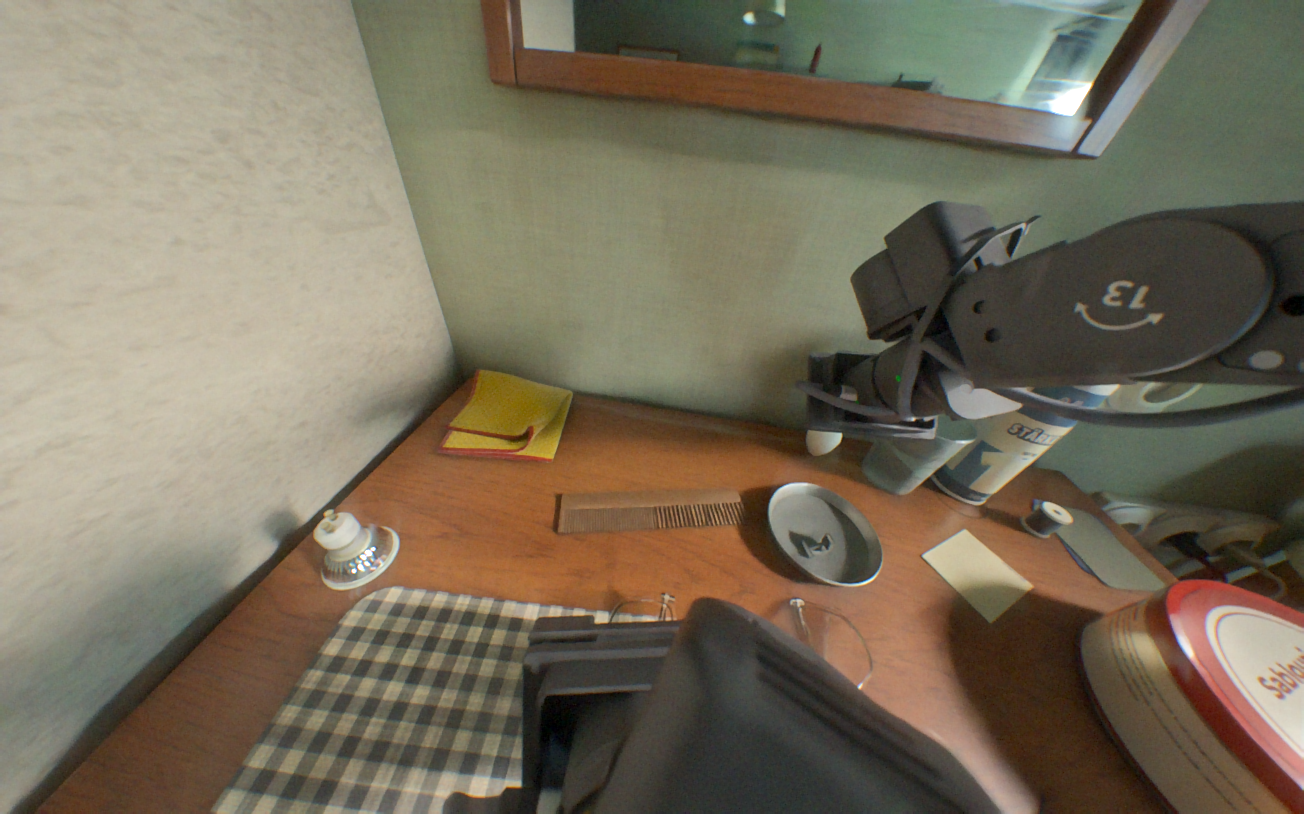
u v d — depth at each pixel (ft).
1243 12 0.615
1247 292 0.297
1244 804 0.480
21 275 0.432
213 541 0.700
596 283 1.167
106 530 0.544
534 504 0.979
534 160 0.964
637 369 1.365
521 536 0.897
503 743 0.575
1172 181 0.789
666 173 0.941
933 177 0.861
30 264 0.438
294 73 0.713
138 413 0.567
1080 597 0.893
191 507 0.656
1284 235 0.292
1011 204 0.870
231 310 0.677
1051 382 0.448
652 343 1.282
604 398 1.484
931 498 1.142
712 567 0.880
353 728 0.566
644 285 1.148
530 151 0.952
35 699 0.481
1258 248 0.290
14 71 0.398
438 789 0.522
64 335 0.477
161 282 0.571
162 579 0.624
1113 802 0.571
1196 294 0.324
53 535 0.488
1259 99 0.681
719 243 1.034
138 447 0.572
